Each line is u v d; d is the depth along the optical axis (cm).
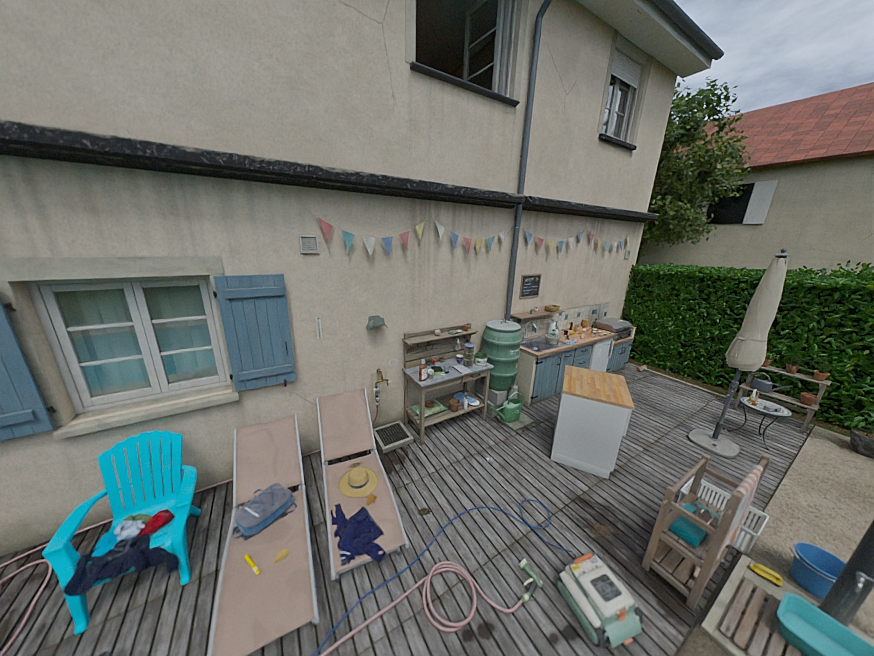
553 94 381.8
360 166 282.1
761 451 351.1
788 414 343.5
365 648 174.6
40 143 169.7
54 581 204.8
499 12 340.0
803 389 430.7
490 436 367.9
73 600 177.1
